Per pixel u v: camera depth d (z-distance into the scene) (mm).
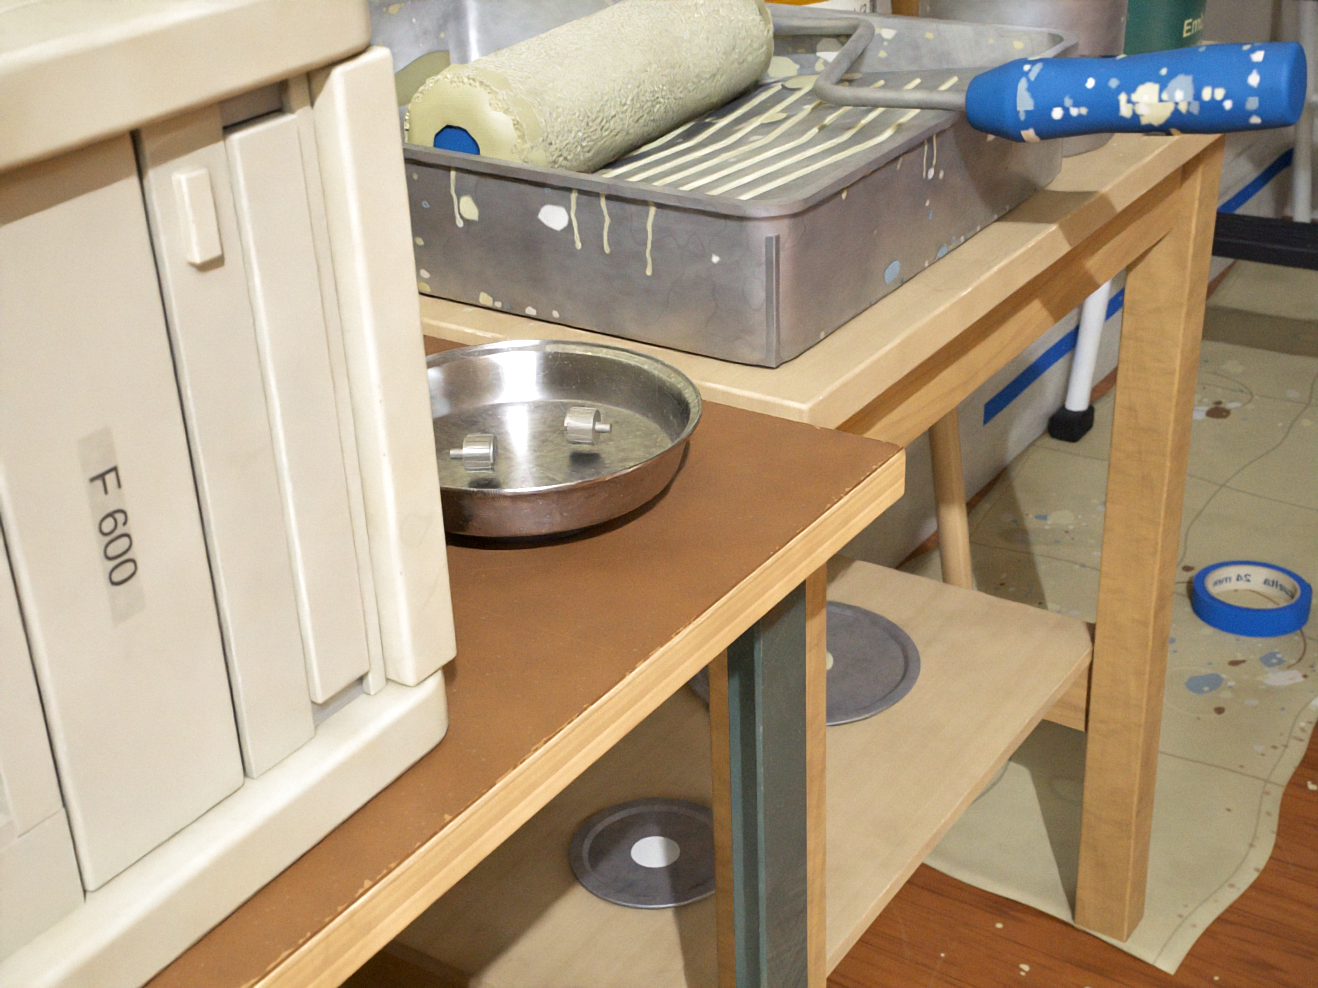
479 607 516
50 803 365
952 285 779
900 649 1249
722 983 873
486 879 1058
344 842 425
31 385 339
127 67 328
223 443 382
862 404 716
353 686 440
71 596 358
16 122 311
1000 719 1181
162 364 363
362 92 383
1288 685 1623
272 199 375
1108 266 1017
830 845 1073
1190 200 1088
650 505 567
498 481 559
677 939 1006
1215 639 1695
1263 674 1641
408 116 769
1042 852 1431
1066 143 921
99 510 358
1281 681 1630
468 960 998
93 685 367
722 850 836
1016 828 1459
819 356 717
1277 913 1367
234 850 398
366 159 388
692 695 1217
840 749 1157
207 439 378
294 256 384
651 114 830
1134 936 1343
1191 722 1580
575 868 1052
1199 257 1114
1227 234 1926
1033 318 943
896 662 1235
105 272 347
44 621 354
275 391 388
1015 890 1390
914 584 1335
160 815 391
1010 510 1928
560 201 725
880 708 1184
